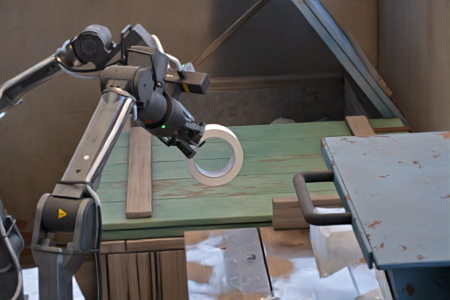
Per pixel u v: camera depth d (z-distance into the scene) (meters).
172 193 3.160
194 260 2.717
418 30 3.778
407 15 3.935
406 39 3.973
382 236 1.297
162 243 3.003
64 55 2.448
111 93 2.120
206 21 4.462
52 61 2.455
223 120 4.368
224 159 3.397
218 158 3.408
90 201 1.992
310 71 4.537
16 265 2.588
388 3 4.257
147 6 4.433
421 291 1.299
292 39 4.498
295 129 3.629
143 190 3.134
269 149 3.464
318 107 4.374
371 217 1.348
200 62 4.275
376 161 1.521
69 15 4.427
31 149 4.566
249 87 4.338
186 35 4.472
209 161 3.385
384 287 1.466
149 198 3.079
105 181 3.263
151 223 2.988
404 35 4.001
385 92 3.706
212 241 2.815
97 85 4.508
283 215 2.850
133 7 4.432
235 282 2.600
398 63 4.134
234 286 2.582
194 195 3.140
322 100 4.367
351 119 3.640
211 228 3.004
